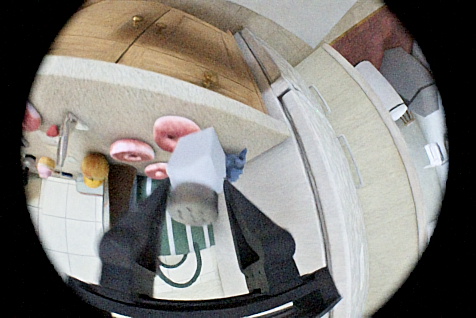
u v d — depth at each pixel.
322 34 0.204
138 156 0.252
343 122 0.726
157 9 0.321
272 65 0.439
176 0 0.444
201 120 0.218
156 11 0.309
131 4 0.241
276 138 0.327
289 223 0.327
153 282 0.054
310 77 0.931
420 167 1.054
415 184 0.314
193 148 0.125
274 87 0.426
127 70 0.126
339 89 0.742
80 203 0.335
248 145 0.337
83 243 0.273
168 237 0.371
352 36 0.669
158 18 0.294
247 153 0.385
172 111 0.184
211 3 0.512
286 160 0.367
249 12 0.595
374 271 0.363
